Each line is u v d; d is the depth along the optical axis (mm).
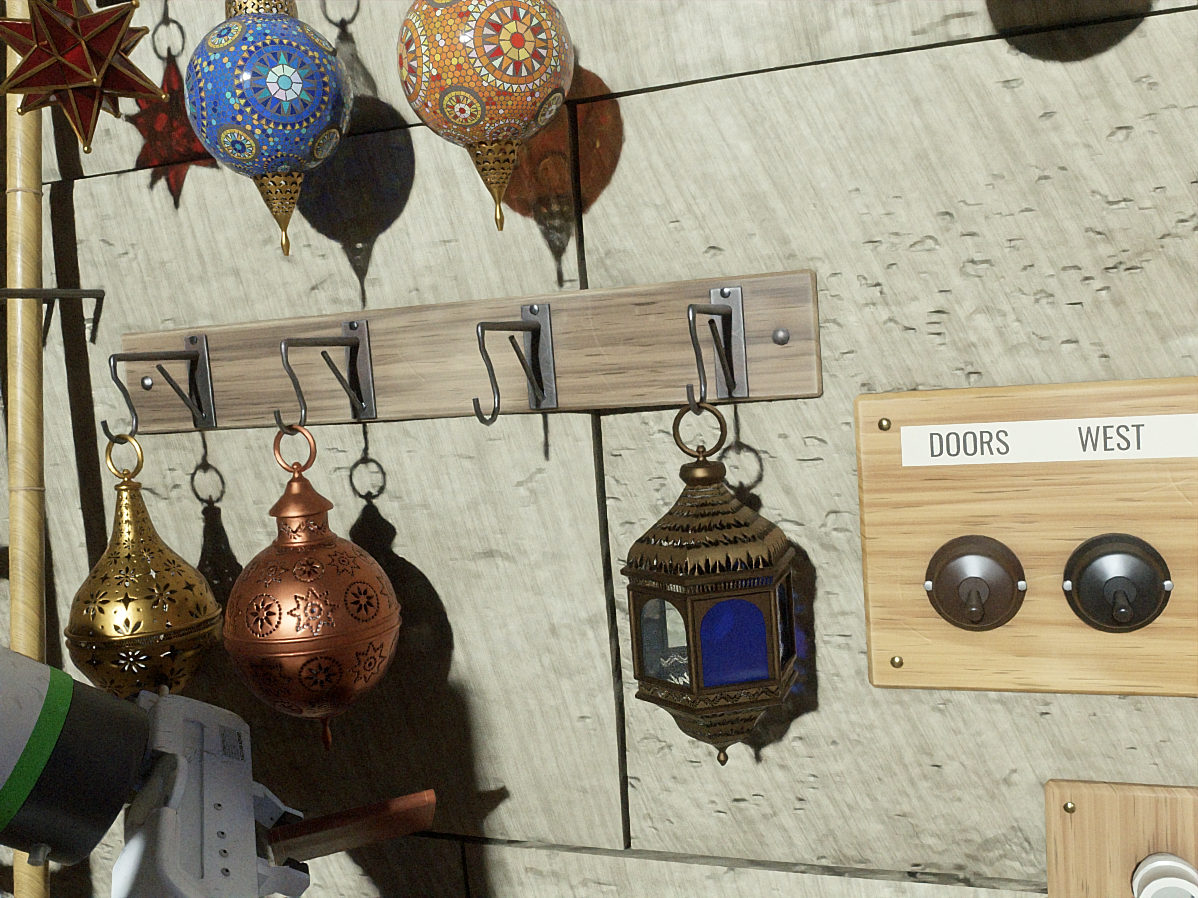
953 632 740
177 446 943
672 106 774
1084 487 702
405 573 883
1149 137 674
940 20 719
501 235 828
